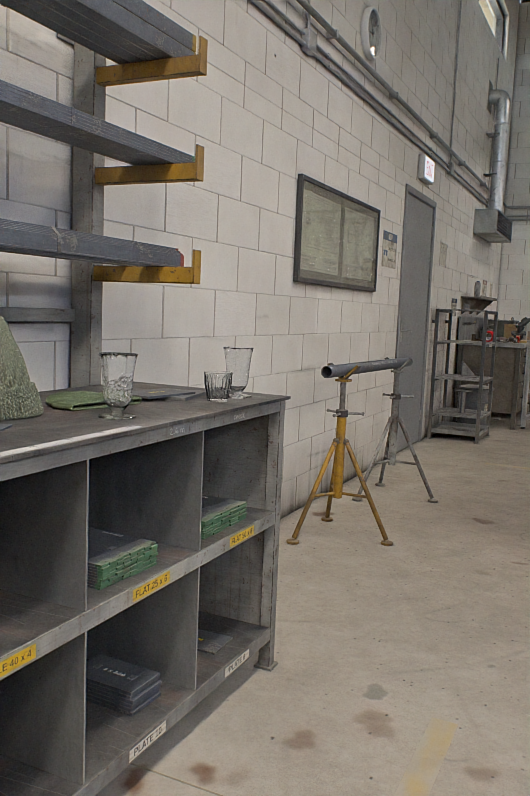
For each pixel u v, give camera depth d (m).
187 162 2.179
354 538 3.821
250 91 3.377
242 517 2.213
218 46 3.092
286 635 2.646
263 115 3.512
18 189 2.160
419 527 4.068
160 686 1.978
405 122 5.622
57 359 2.373
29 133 2.183
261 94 3.475
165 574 1.769
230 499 2.250
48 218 2.281
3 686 1.633
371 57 4.707
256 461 2.363
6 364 1.649
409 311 6.199
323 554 3.548
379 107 5.038
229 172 3.266
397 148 5.492
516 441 7.092
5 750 1.648
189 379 3.112
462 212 7.776
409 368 6.360
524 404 7.904
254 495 2.377
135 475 1.988
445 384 7.517
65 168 2.328
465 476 5.429
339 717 2.123
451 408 7.477
